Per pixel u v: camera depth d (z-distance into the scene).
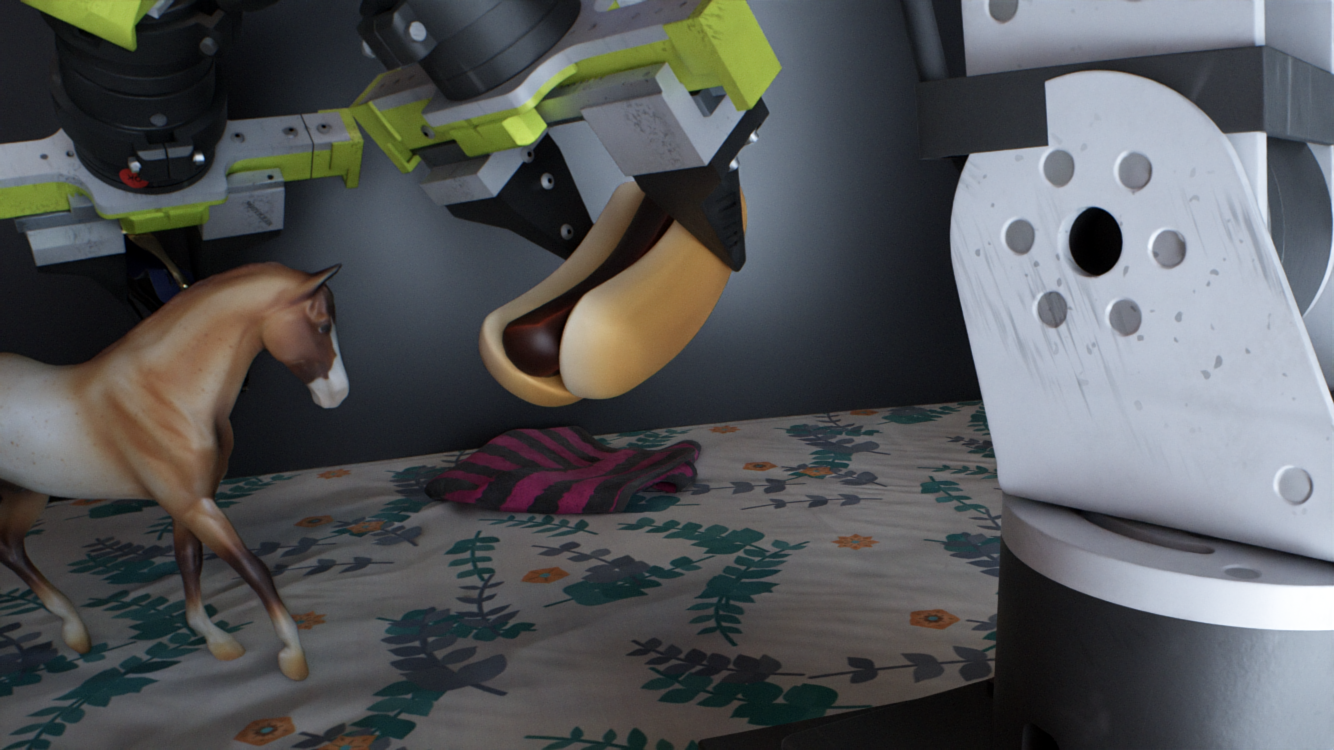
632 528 0.571
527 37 0.321
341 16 0.584
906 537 0.564
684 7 0.303
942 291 0.817
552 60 0.325
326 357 0.377
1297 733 0.193
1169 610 0.187
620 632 0.451
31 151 0.397
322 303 0.369
